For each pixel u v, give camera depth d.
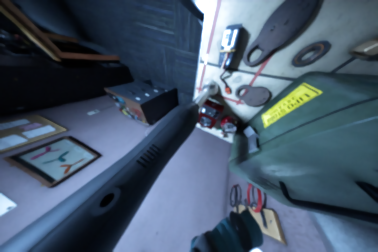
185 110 0.152
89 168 0.828
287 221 0.356
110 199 0.099
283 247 0.352
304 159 0.157
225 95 0.312
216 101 0.344
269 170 0.212
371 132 0.110
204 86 0.293
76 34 1.867
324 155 0.141
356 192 0.158
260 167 0.220
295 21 0.174
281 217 0.373
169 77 1.424
